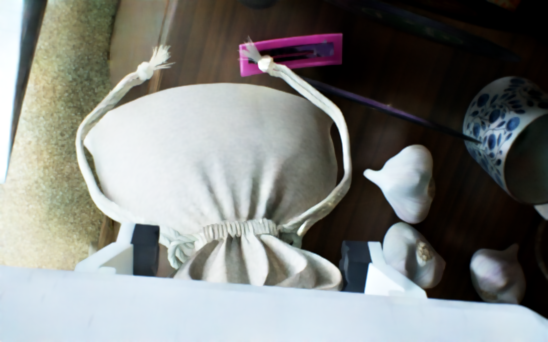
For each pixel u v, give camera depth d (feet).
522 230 2.652
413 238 2.450
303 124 1.226
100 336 0.703
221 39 2.151
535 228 2.660
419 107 2.368
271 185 1.059
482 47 1.852
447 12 2.045
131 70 2.919
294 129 1.189
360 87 2.300
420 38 2.272
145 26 2.708
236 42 2.164
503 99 2.256
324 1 2.165
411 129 2.396
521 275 2.555
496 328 0.771
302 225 1.046
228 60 2.181
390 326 0.757
